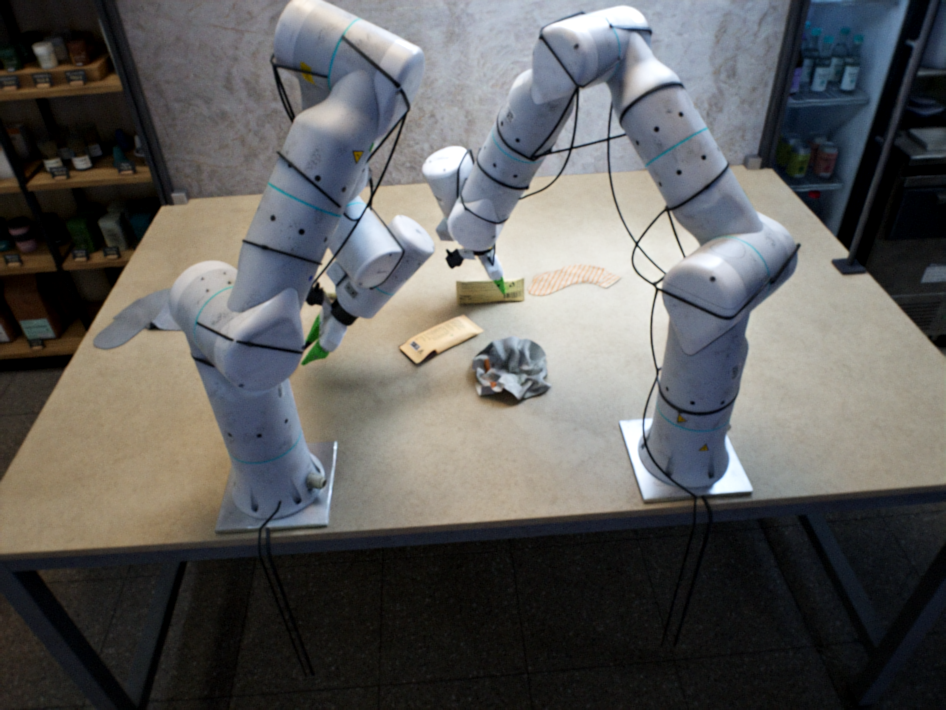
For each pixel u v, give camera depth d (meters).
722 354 1.037
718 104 2.078
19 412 2.782
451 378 1.463
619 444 1.302
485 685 1.872
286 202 0.889
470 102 2.031
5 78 2.239
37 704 1.864
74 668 1.417
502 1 1.866
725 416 1.134
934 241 2.521
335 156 0.881
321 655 1.954
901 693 1.804
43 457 1.327
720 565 2.130
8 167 2.470
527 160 1.170
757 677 1.857
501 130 1.152
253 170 2.117
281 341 0.941
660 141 1.019
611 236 1.889
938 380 1.402
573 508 1.192
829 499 1.202
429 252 1.297
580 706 1.819
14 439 2.663
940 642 1.906
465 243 1.337
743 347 1.048
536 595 2.077
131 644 1.995
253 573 2.170
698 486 1.198
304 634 2.005
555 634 1.978
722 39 1.961
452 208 1.439
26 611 1.282
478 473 1.260
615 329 1.572
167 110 1.988
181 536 1.174
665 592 2.067
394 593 2.099
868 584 2.056
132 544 1.165
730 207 1.018
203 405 1.426
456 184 1.400
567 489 1.224
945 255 2.563
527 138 1.131
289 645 1.980
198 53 1.898
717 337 1.005
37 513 1.222
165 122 2.009
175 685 1.898
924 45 1.388
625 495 1.209
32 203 2.488
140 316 1.667
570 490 1.222
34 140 2.694
